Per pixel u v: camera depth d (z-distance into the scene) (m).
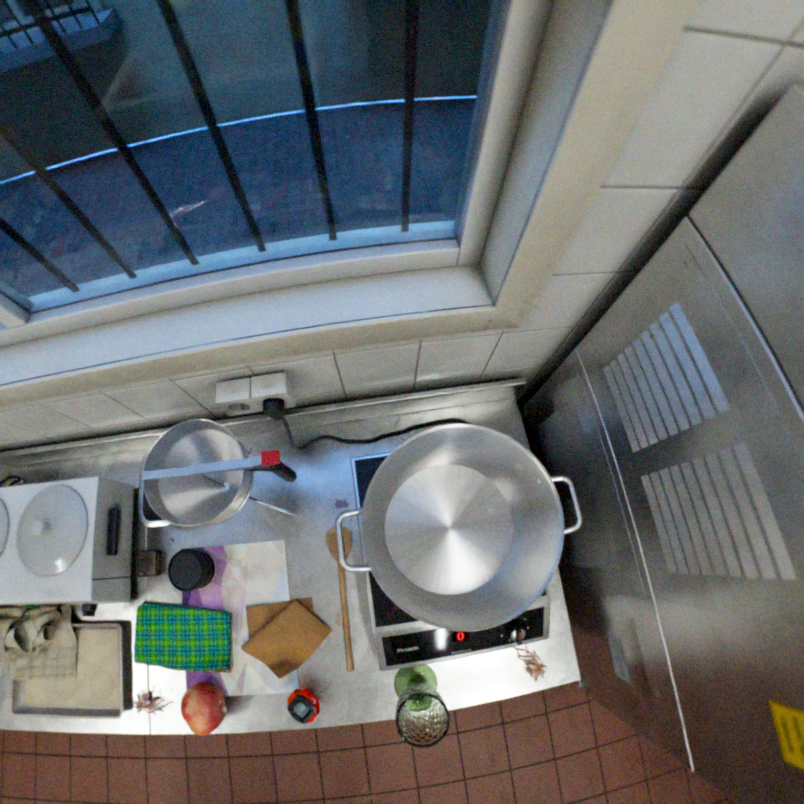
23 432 0.699
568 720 1.285
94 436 0.782
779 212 0.258
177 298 0.534
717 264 0.334
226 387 0.618
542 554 0.536
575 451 0.704
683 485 0.424
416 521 0.664
